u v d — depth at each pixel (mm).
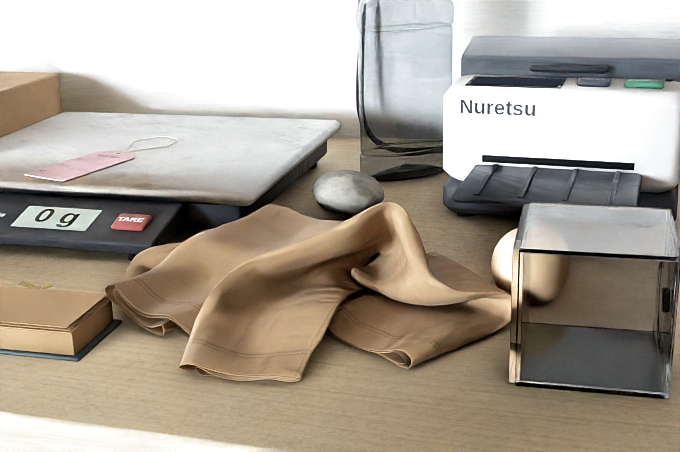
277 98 1038
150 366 536
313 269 617
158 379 521
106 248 687
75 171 771
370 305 591
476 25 953
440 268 619
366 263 653
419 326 563
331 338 562
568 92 706
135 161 801
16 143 874
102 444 476
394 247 633
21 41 1105
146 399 500
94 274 670
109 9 1060
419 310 586
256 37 1022
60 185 744
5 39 1110
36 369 536
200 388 510
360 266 646
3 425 490
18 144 870
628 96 693
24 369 537
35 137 894
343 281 617
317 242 578
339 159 942
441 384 506
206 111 1067
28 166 796
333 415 479
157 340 567
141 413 487
